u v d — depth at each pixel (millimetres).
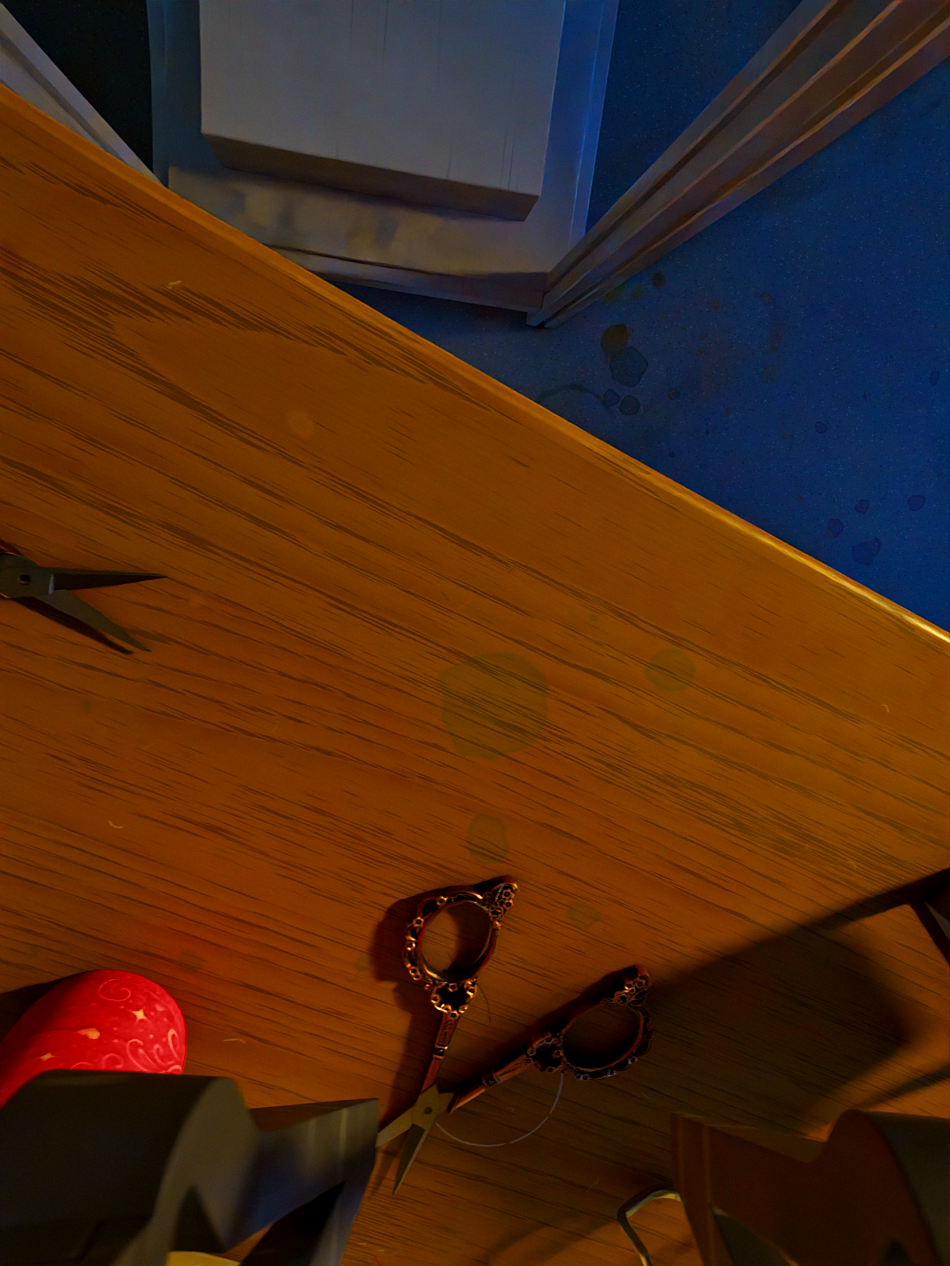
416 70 773
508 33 775
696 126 478
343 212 886
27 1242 71
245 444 222
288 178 866
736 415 1139
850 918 284
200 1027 265
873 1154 79
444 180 802
